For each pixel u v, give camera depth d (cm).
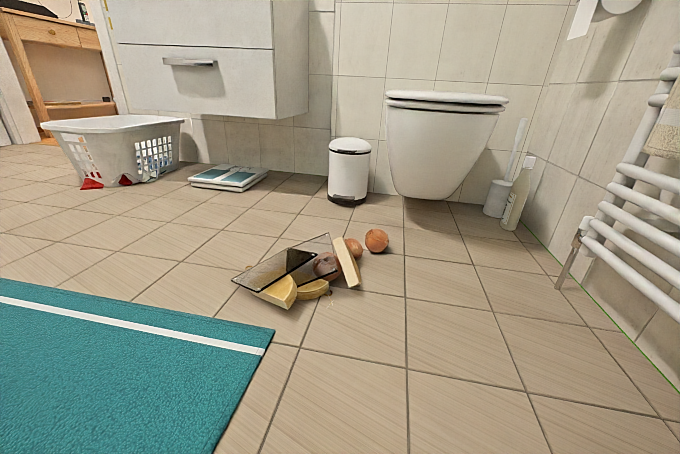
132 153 128.8
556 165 98.3
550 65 107.0
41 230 91.1
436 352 56.3
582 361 56.1
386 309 66.5
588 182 81.0
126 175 129.7
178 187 133.4
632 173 54.7
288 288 61.8
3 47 179.6
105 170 124.6
